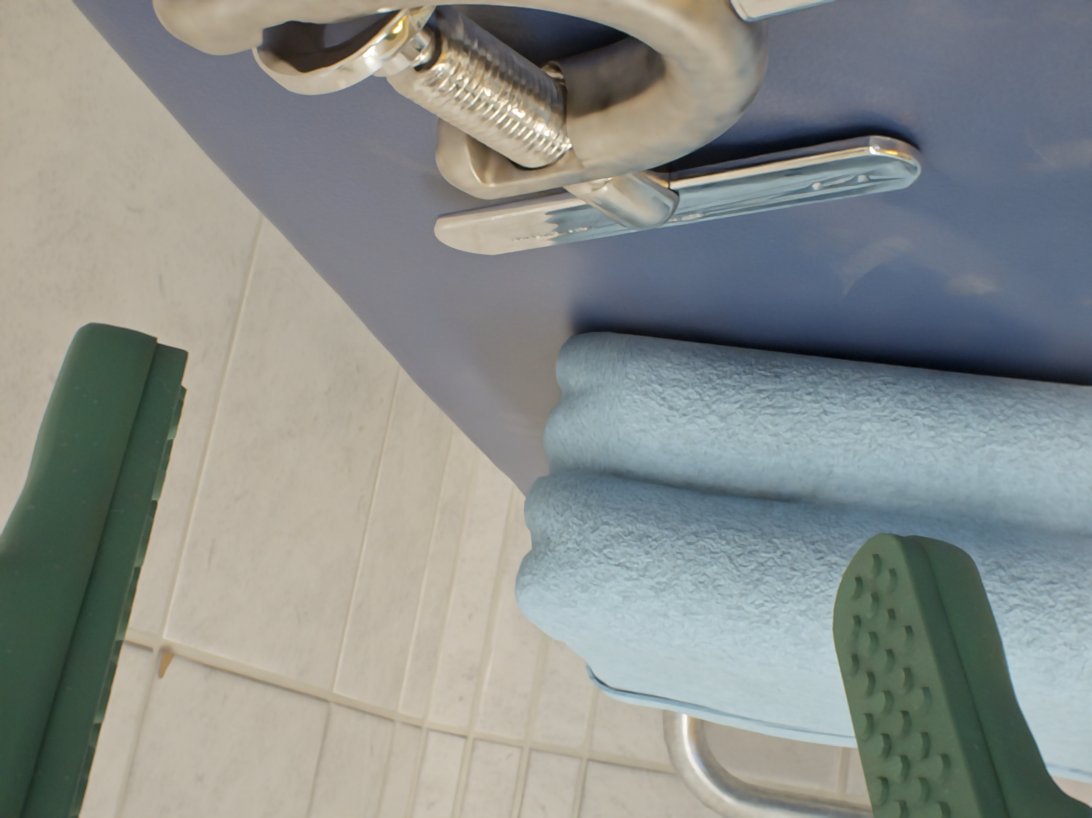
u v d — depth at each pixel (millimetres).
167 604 569
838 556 356
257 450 631
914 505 370
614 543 366
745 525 365
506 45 238
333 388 708
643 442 378
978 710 145
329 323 693
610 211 276
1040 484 358
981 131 256
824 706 425
